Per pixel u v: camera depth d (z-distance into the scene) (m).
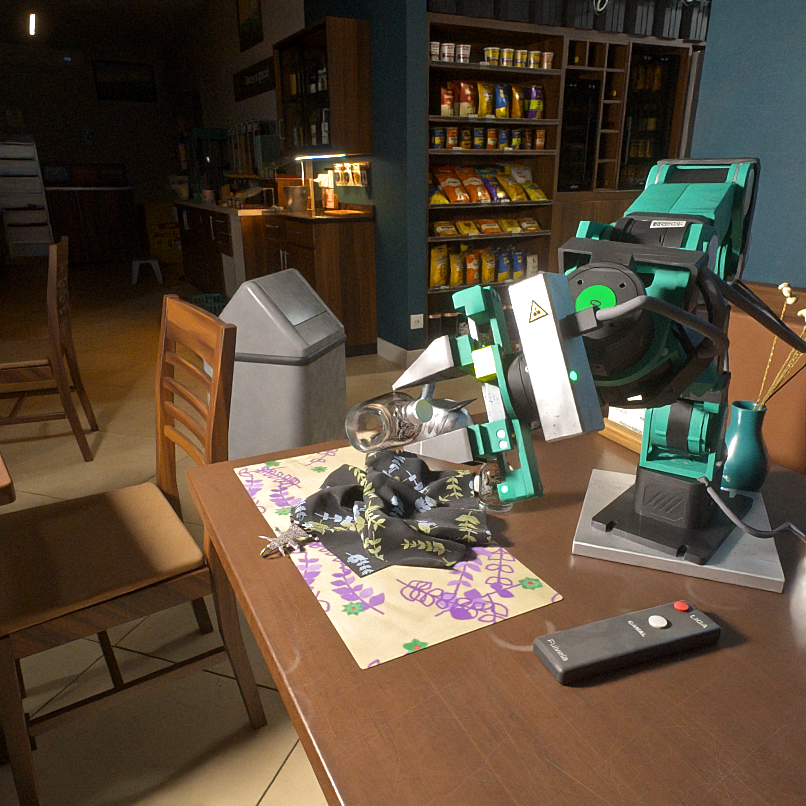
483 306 0.500
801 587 0.695
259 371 2.102
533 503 0.869
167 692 1.583
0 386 3.864
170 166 9.569
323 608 0.660
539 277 0.357
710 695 0.553
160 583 1.254
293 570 0.725
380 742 0.507
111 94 8.989
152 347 4.719
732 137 1.452
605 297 0.394
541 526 0.812
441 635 0.621
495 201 4.166
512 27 3.863
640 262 0.440
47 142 8.816
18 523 1.418
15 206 8.820
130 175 9.366
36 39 8.470
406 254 3.940
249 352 2.091
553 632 0.626
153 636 1.773
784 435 1.334
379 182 4.100
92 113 8.956
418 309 4.069
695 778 0.479
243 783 1.349
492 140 4.034
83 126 8.950
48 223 8.739
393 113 3.811
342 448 1.044
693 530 0.752
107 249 9.042
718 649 0.605
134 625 1.817
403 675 0.574
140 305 6.227
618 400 0.474
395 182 3.919
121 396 3.682
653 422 0.736
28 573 1.241
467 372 0.522
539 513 0.843
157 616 1.852
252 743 1.440
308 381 2.084
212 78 7.122
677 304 0.416
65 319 2.827
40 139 8.773
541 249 4.503
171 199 9.697
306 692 0.556
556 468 0.971
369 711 0.536
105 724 1.496
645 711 0.536
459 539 0.759
